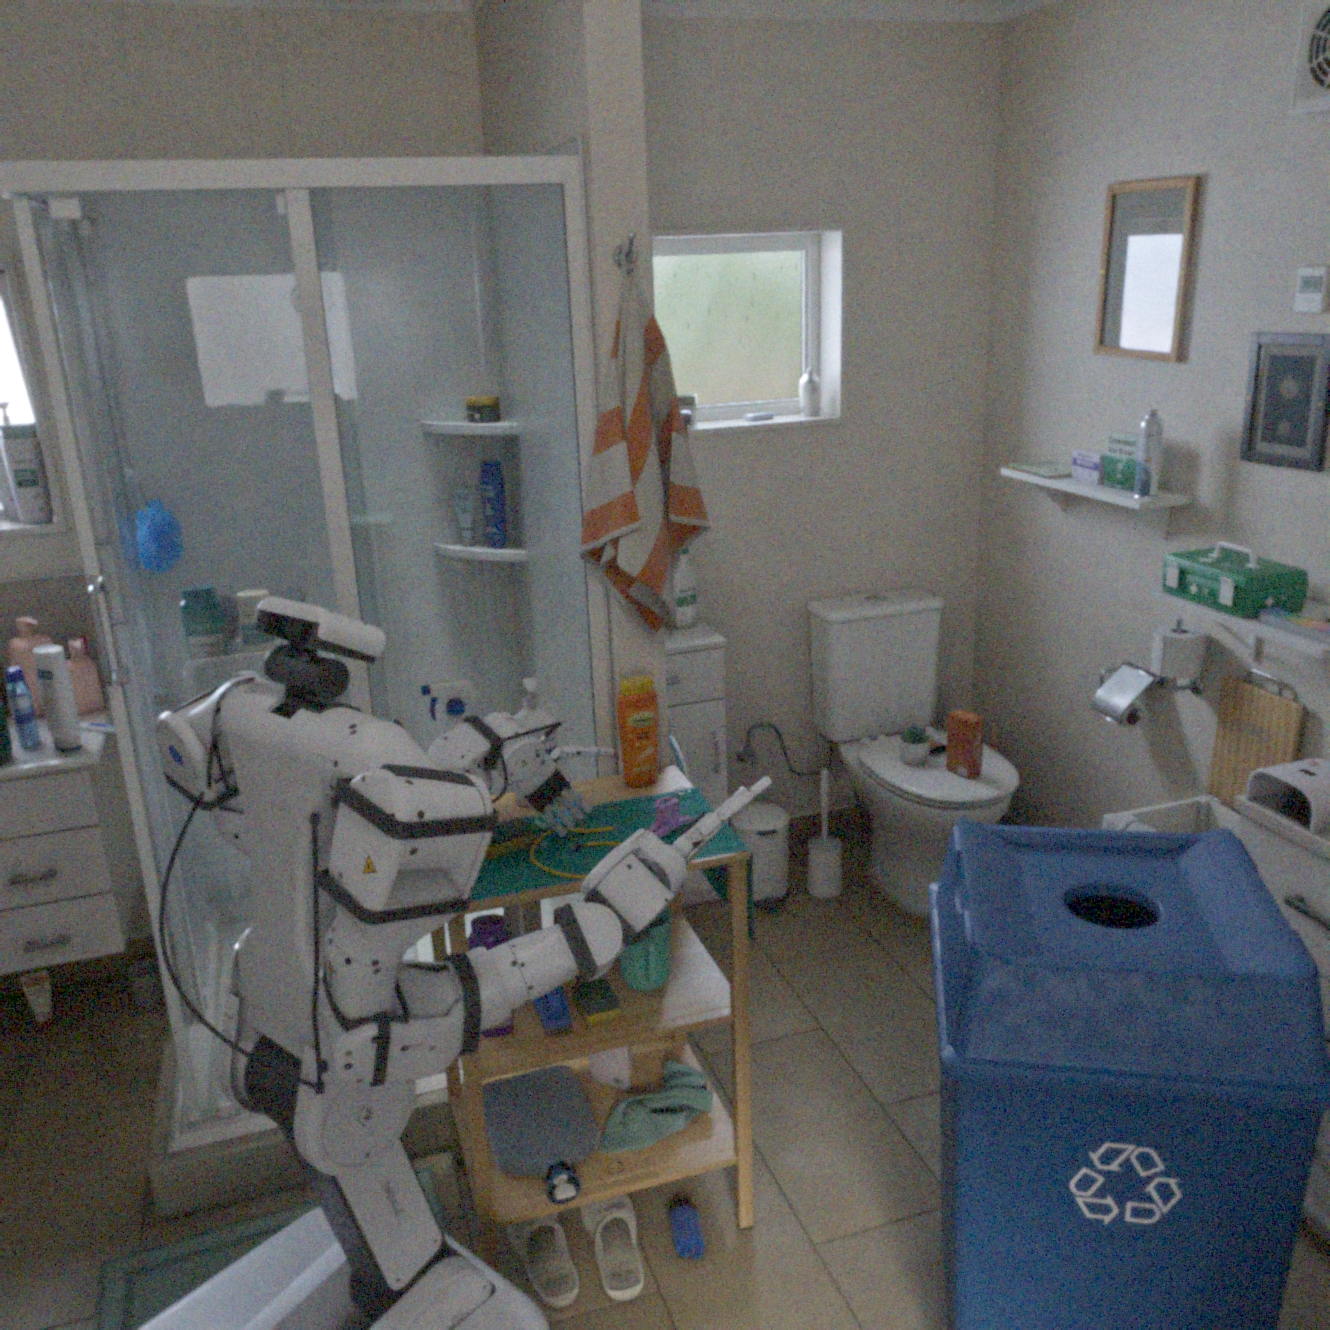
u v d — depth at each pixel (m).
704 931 3.328
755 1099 2.655
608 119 2.064
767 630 3.565
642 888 1.495
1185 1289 1.731
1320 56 2.214
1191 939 1.712
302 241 2.019
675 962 2.319
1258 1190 1.653
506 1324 1.664
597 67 2.035
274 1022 1.476
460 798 1.285
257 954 1.481
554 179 2.114
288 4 2.732
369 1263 1.611
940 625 3.552
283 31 2.750
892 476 3.549
